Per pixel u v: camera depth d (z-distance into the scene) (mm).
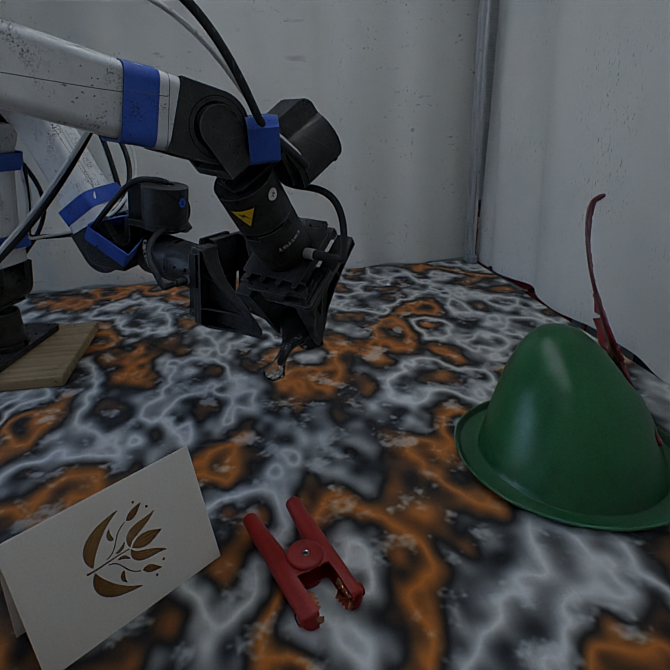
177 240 704
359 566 461
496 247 1218
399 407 699
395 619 412
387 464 590
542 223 1026
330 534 496
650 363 772
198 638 403
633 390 543
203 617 419
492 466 565
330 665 380
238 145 451
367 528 502
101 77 396
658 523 490
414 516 514
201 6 1065
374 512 521
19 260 808
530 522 502
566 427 517
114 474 590
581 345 551
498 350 848
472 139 1226
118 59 406
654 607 414
